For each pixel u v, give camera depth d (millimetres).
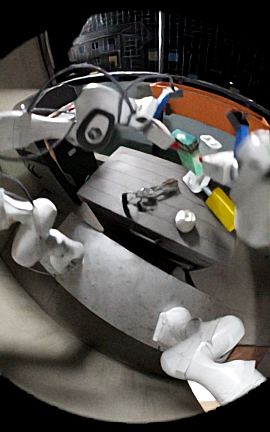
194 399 264
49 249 437
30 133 241
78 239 735
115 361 663
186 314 471
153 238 722
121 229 903
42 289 959
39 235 378
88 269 662
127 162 797
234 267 1004
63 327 802
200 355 188
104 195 693
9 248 1125
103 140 294
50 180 954
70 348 587
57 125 308
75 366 428
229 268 1005
